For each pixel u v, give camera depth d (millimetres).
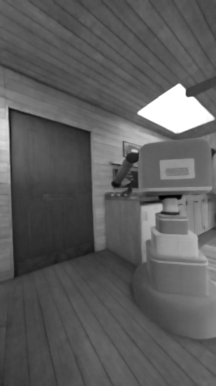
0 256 1108
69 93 1489
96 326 734
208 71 1252
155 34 949
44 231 1338
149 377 528
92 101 1626
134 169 2102
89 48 1032
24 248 1234
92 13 832
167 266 789
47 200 1362
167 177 780
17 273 1198
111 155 1834
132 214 1337
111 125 1848
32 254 1266
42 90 1332
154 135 2443
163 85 1405
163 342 649
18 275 1202
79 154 1584
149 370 548
